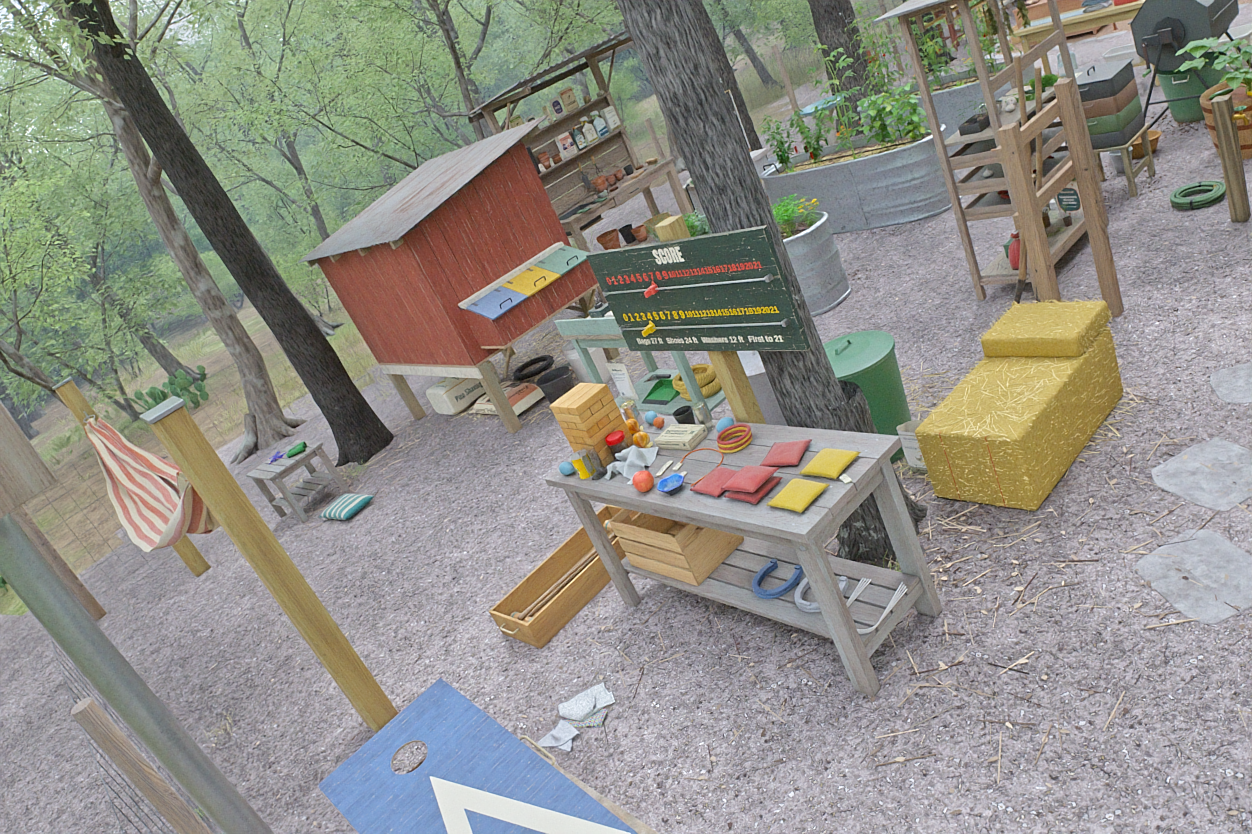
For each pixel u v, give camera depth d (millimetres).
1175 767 2370
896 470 4194
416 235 6170
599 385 3709
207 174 6716
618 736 3425
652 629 3913
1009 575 3297
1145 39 6184
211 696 5119
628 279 3514
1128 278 4858
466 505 5965
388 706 4144
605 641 3983
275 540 3698
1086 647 2866
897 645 3228
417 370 7367
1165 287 4606
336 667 3951
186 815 2807
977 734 2761
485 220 6488
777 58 11347
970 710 2851
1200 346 4018
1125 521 3279
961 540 3576
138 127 6423
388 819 3202
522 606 4450
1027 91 5165
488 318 6186
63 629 1277
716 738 3204
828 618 2972
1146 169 6083
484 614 4632
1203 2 5901
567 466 3774
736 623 3708
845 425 3445
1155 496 3321
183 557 6884
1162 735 2474
